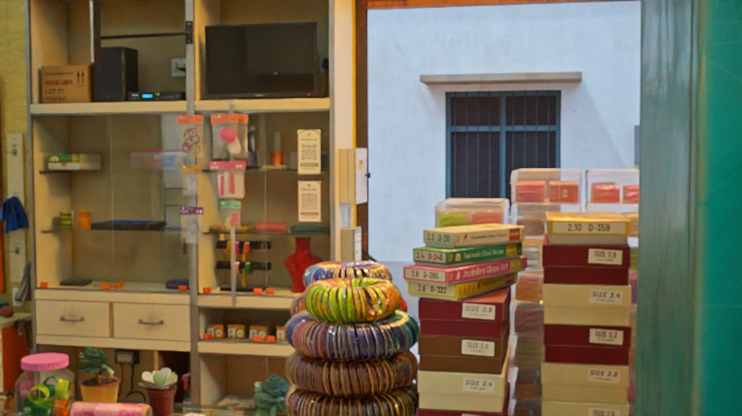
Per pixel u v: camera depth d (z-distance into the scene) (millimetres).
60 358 2296
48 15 4253
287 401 1841
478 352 1696
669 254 276
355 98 4244
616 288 1664
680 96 253
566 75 7974
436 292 1711
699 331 224
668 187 280
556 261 1686
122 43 4361
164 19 4308
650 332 331
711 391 224
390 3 4184
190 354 4381
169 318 4030
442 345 1711
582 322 1683
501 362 1705
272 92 3902
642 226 369
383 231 8842
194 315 4001
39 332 4176
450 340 1707
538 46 8420
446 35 8597
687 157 238
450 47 8596
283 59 3883
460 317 1697
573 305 1682
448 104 8692
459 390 1702
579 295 1679
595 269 1674
